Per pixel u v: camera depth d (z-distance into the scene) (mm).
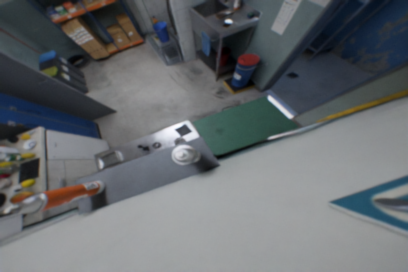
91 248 98
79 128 1814
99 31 2741
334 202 50
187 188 210
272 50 1424
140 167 418
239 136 906
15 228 563
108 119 2274
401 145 87
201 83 2262
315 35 1113
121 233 108
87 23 2552
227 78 2216
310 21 998
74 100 1723
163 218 108
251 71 1669
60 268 83
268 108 953
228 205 89
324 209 52
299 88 1937
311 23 999
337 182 69
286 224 51
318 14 936
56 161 1206
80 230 177
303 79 1985
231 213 76
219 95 2109
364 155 92
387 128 145
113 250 82
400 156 73
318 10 924
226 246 51
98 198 401
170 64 2560
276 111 934
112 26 2634
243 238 52
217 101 2071
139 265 58
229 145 893
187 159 235
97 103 1921
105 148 1917
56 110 1641
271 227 53
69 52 2926
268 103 968
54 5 2137
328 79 1921
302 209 57
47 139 1246
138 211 168
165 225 92
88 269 70
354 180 65
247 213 70
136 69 2666
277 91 1975
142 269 55
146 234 88
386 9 1456
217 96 2106
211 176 249
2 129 1149
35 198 258
